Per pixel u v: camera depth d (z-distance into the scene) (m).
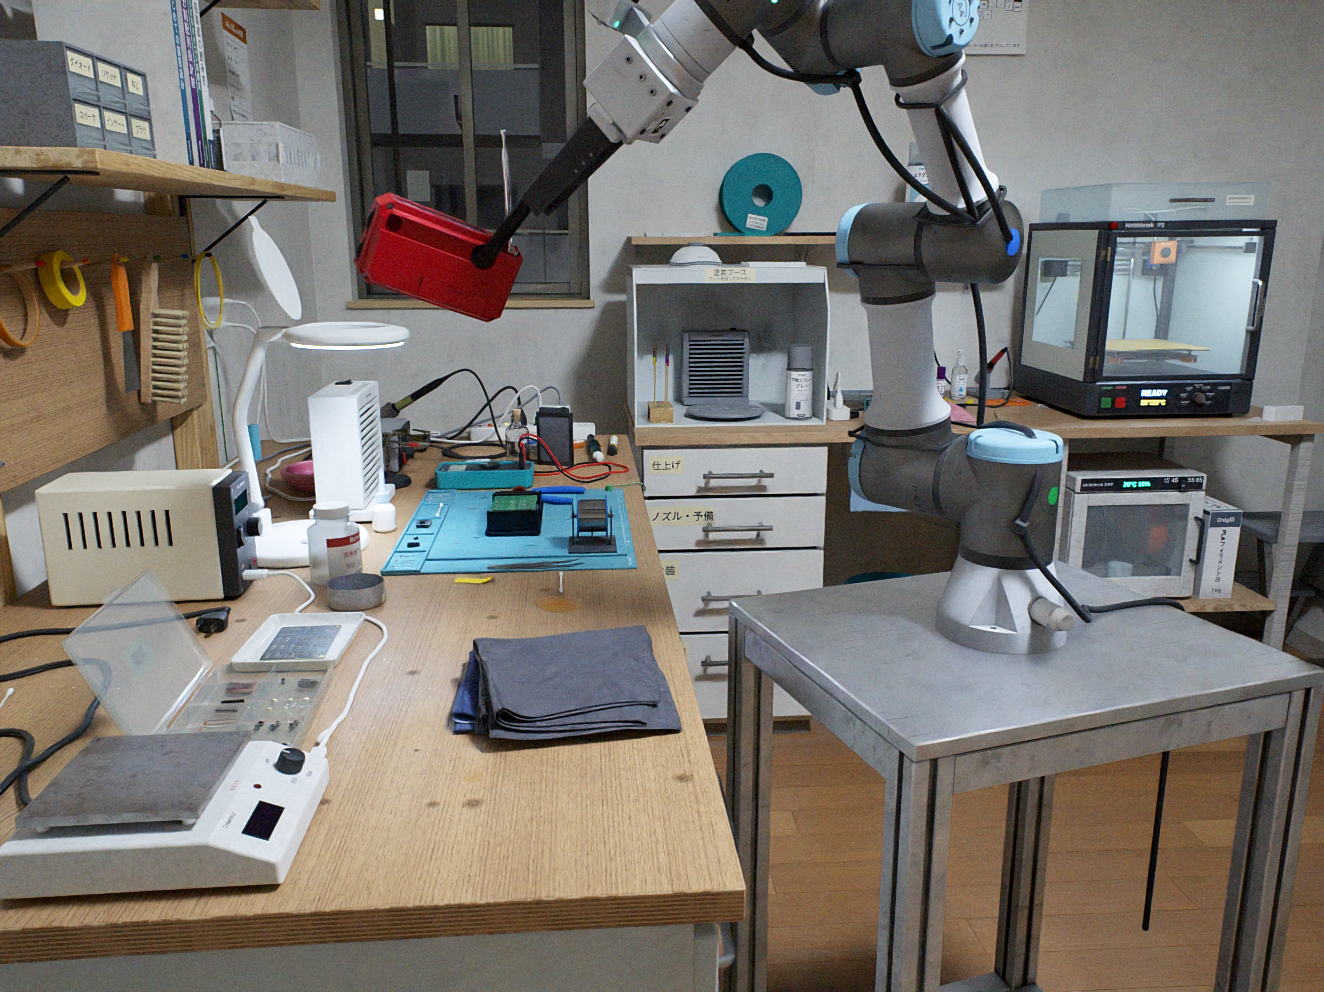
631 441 2.640
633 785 0.758
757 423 2.295
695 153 2.641
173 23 1.216
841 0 0.879
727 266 2.365
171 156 1.247
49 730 0.847
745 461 2.232
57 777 0.674
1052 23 2.633
